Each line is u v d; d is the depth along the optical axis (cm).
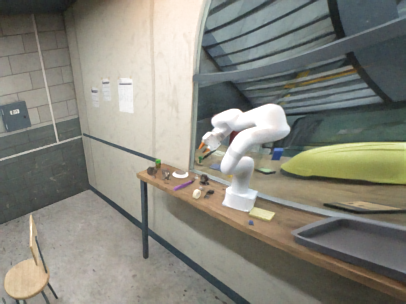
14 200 296.3
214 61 375.6
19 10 213.7
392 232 98.1
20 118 255.0
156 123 175.0
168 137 168.6
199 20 121.0
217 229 154.2
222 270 161.3
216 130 117.7
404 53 365.8
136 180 225.4
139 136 198.7
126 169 235.1
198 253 179.1
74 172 324.4
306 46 463.2
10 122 251.5
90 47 220.1
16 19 225.9
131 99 191.9
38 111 270.6
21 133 270.3
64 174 317.7
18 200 298.9
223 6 291.9
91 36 212.0
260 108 95.0
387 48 349.8
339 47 92.9
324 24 454.3
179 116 153.0
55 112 280.7
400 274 85.3
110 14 178.0
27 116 257.8
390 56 360.1
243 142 93.9
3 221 299.4
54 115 281.4
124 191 254.1
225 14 351.5
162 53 146.9
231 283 158.3
